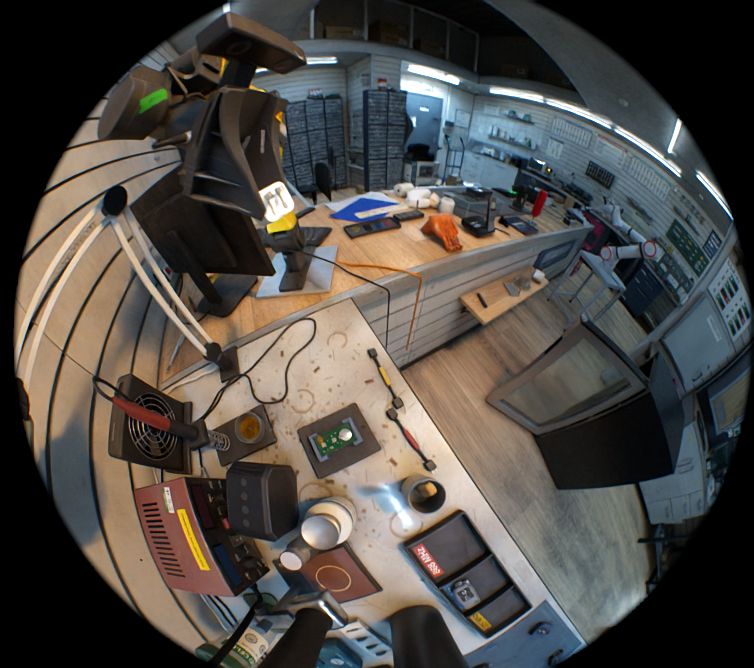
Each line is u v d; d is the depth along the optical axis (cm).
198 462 23.4
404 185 86.5
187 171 8.0
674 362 45.2
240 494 15.3
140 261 32.9
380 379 34.5
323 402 32.0
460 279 78.7
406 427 30.1
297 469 25.7
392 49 85.5
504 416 110.8
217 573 7.5
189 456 23.0
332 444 26.3
